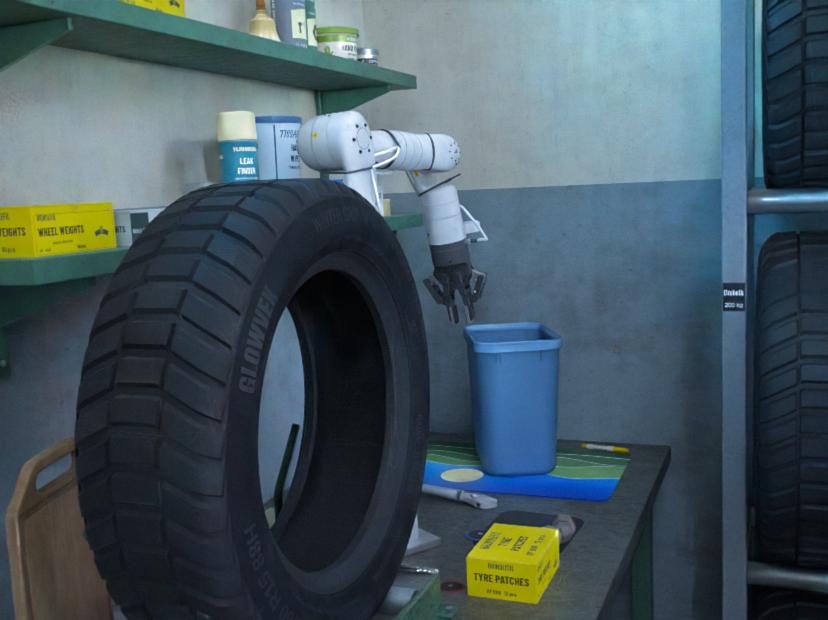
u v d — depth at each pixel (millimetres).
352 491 1452
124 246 1282
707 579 2233
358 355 1482
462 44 2273
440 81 2307
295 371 2048
